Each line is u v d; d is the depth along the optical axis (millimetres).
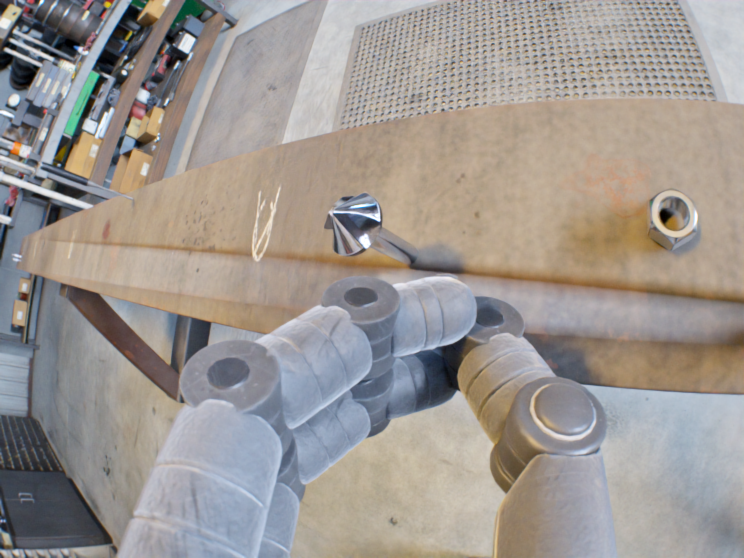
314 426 107
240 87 2063
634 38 944
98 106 2106
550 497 70
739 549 507
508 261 195
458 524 970
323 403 94
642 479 744
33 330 4267
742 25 700
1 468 2186
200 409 72
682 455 701
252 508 62
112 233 500
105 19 1621
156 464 64
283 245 284
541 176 194
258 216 305
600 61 999
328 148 281
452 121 230
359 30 1619
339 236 170
